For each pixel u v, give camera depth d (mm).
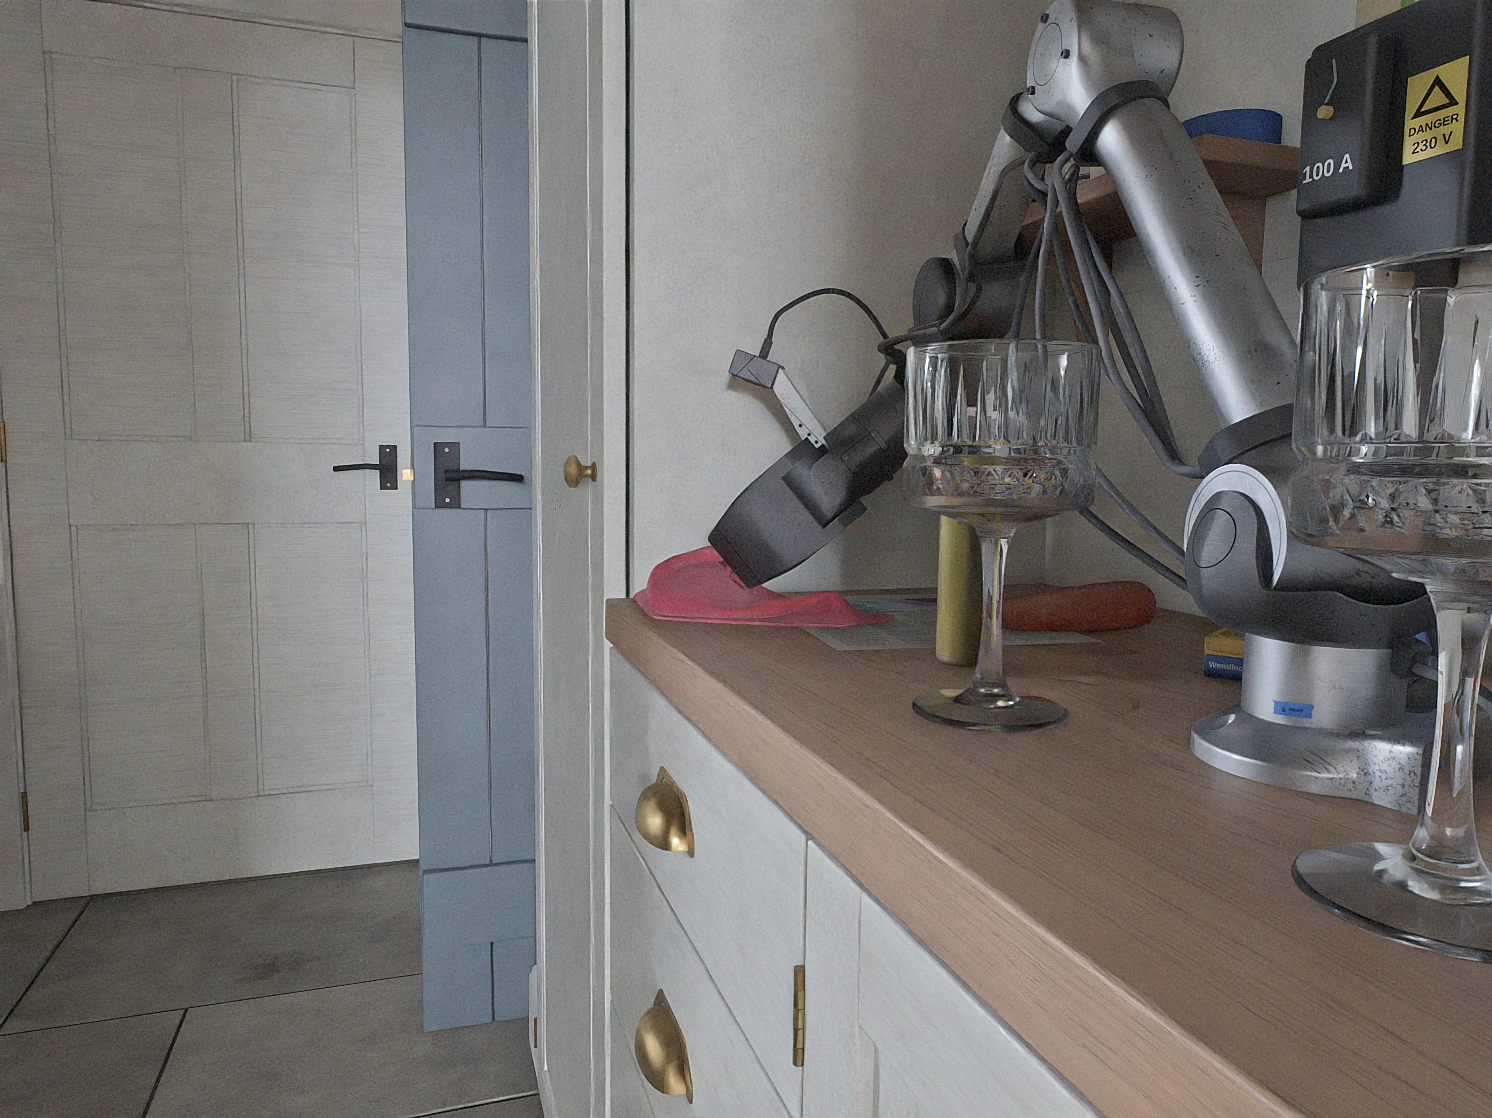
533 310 1458
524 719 1761
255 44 2246
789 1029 506
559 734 1300
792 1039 502
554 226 1249
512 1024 1814
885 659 680
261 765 2401
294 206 2313
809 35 966
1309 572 412
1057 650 719
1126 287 974
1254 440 452
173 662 2324
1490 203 564
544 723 1449
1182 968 270
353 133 2332
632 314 945
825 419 1010
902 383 870
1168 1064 244
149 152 2211
